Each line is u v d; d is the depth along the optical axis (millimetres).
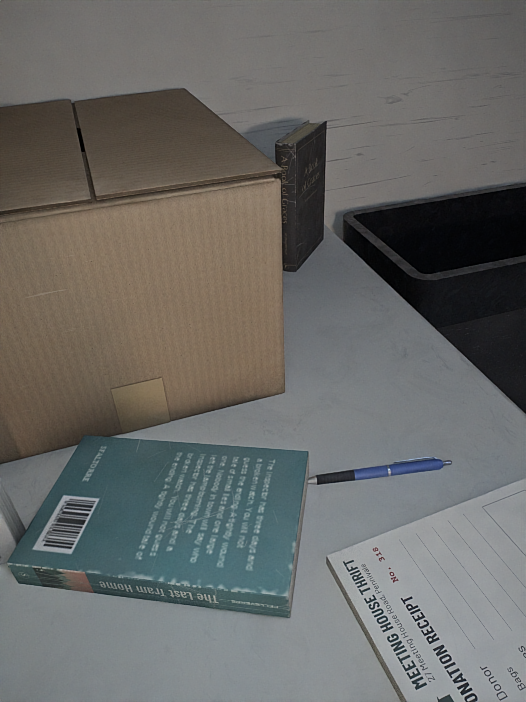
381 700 336
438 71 912
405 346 638
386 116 929
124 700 342
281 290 502
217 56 798
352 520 444
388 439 517
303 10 798
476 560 399
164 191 420
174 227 434
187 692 344
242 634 373
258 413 554
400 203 1005
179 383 524
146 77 785
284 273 799
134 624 381
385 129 941
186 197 424
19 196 412
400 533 420
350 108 902
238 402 563
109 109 650
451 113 962
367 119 921
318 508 455
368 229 997
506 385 992
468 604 372
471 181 1056
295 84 854
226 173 434
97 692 347
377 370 604
